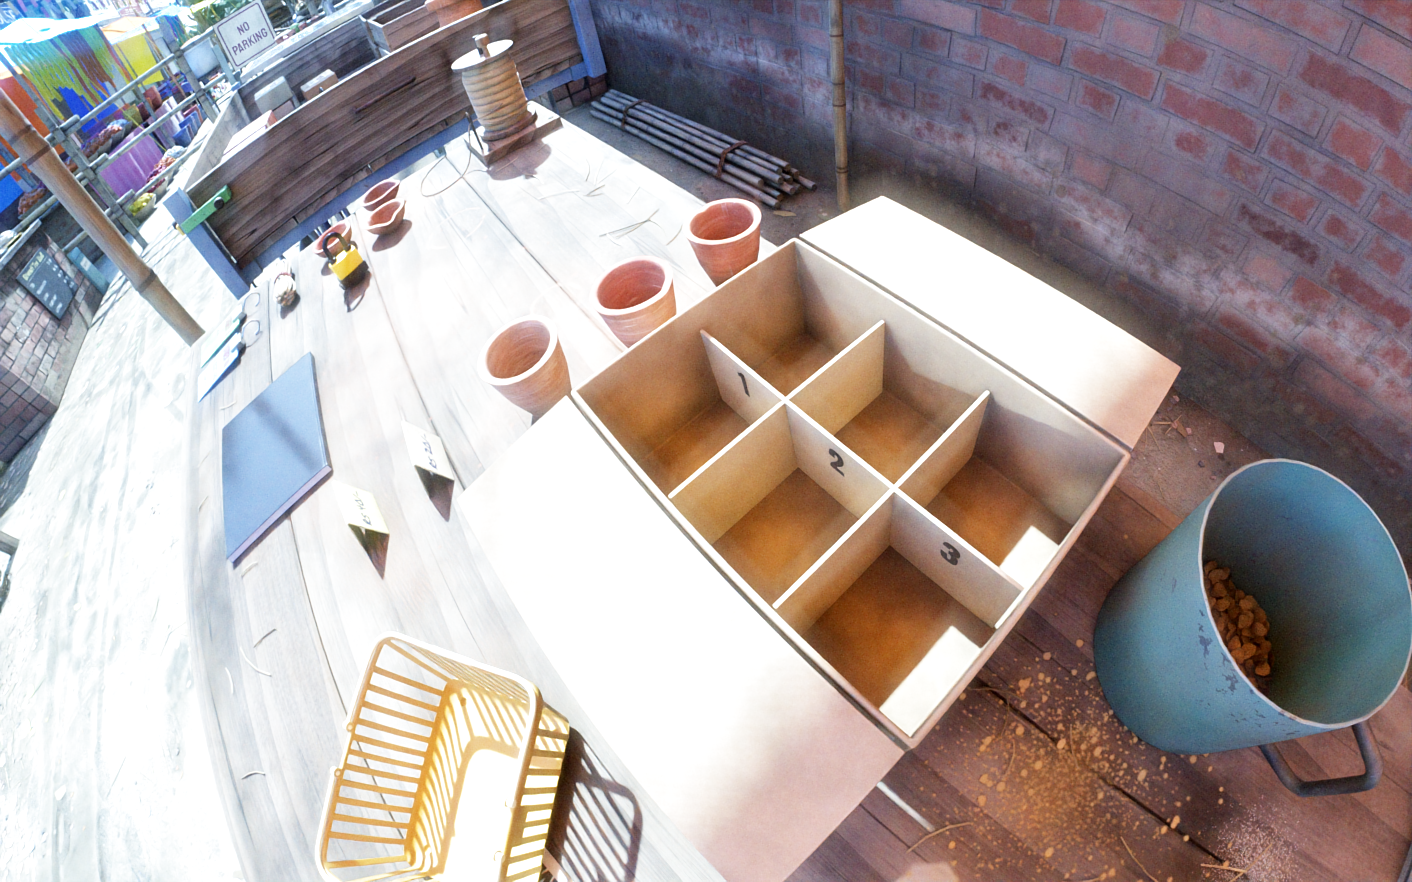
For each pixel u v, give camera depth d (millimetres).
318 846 172
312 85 1167
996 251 1660
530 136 772
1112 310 1487
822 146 1899
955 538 310
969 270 421
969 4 1178
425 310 542
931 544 339
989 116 1368
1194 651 233
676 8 1903
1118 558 394
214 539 348
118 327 1711
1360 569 261
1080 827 285
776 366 490
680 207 643
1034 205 1457
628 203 652
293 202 737
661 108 2481
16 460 1047
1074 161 1282
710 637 255
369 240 637
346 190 839
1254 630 345
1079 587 381
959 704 334
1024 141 1344
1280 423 1282
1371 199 824
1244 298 1173
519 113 760
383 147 849
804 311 490
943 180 1622
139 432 1262
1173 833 277
